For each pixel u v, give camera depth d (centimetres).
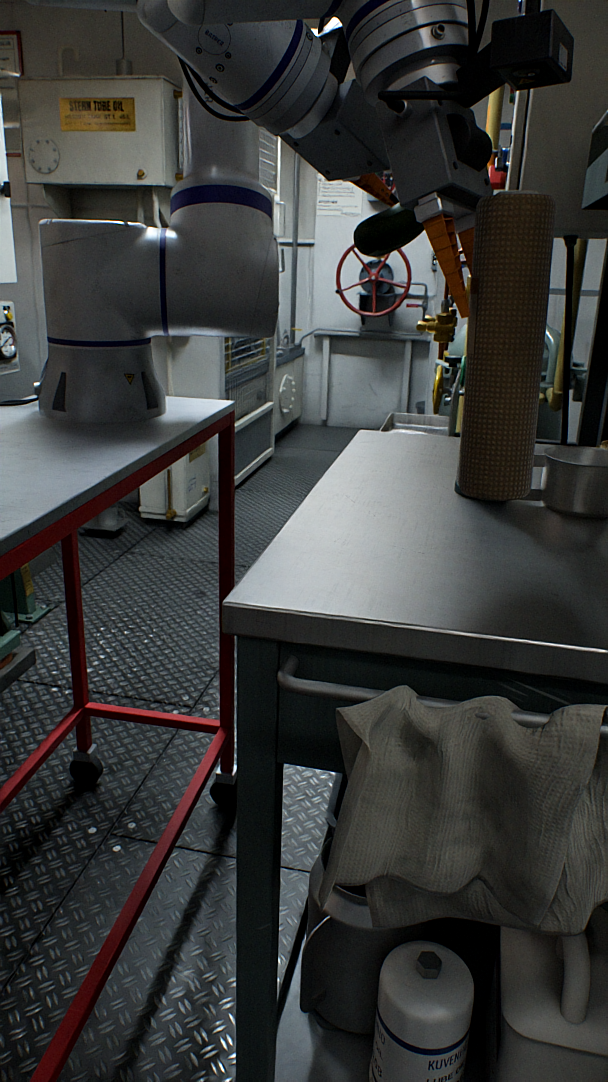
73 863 150.7
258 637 62.9
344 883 60.0
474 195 64.8
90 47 304.9
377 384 532.4
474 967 106.1
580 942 80.1
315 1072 91.7
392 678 62.3
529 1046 78.9
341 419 545.8
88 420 117.8
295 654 63.6
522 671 58.9
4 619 213.5
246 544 319.3
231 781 163.8
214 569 292.8
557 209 118.7
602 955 85.0
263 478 414.0
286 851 155.7
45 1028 118.7
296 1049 94.3
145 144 289.2
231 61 73.1
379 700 55.9
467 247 68.6
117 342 117.1
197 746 187.8
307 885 147.4
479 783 58.8
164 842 128.5
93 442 106.1
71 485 86.6
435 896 66.1
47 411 120.0
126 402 118.8
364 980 93.0
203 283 114.9
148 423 118.9
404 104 59.4
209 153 116.1
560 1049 78.1
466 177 63.3
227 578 148.9
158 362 340.9
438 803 58.0
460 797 58.3
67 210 324.1
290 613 61.6
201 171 116.1
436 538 78.5
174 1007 122.7
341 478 98.5
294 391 505.1
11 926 136.3
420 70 61.5
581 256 184.1
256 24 71.6
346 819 55.1
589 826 60.3
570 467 85.2
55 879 146.7
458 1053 83.8
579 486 85.3
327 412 544.6
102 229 111.2
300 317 529.0
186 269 114.2
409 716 56.7
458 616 61.4
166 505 329.3
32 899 142.1
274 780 67.8
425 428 166.7
